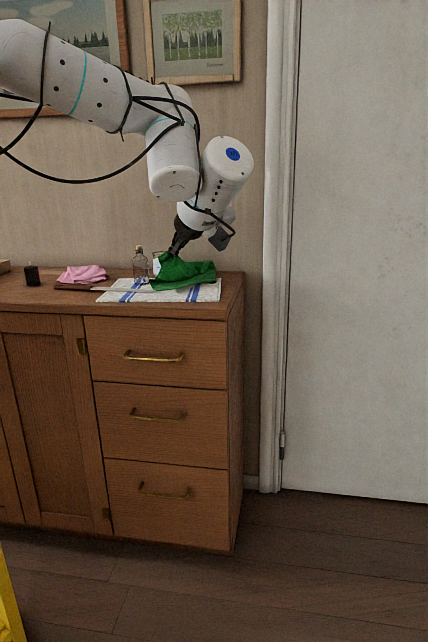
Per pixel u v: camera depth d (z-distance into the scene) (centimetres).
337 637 102.7
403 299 118.0
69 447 112.5
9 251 133.4
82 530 122.2
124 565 122.2
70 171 121.0
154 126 77.4
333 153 107.9
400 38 97.1
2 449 116.2
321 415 135.4
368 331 122.9
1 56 61.8
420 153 104.6
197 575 118.8
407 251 113.3
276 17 98.1
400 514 137.9
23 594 114.5
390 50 98.2
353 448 137.7
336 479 143.1
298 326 126.0
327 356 127.9
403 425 131.7
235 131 109.8
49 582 117.6
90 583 117.1
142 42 106.2
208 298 97.0
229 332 96.2
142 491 108.2
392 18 96.1
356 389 130.1
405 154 105.3
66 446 112.6
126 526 118.5
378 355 125.0
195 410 100.8
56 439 112.3
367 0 95.7
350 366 127.7
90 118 72.4
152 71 106.6
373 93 101.8
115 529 119.7
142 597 113.1
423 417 129.6
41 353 103.3
